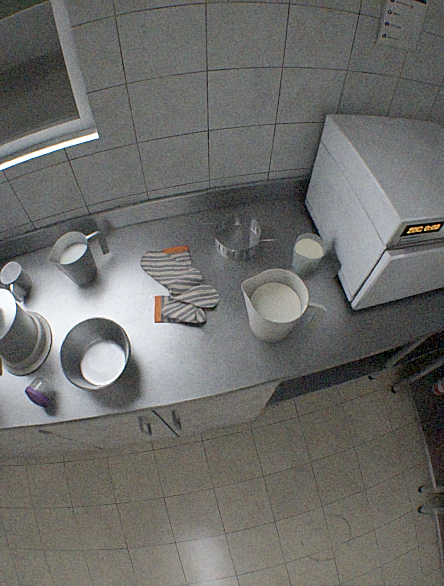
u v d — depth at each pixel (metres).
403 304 1.031
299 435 1.694
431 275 0.909
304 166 1.114
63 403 0.899
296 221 1.168
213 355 0.965
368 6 0.565
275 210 1.189
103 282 1.066
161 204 1.108
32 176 0.874
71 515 1.486
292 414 1.743
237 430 1.712
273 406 1.764
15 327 0.816
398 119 0.862
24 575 1.279
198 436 1.698
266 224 1.086
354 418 1.722
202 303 1.012
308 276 1.073
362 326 1.000
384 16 0.584
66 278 1.074
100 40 0.581
